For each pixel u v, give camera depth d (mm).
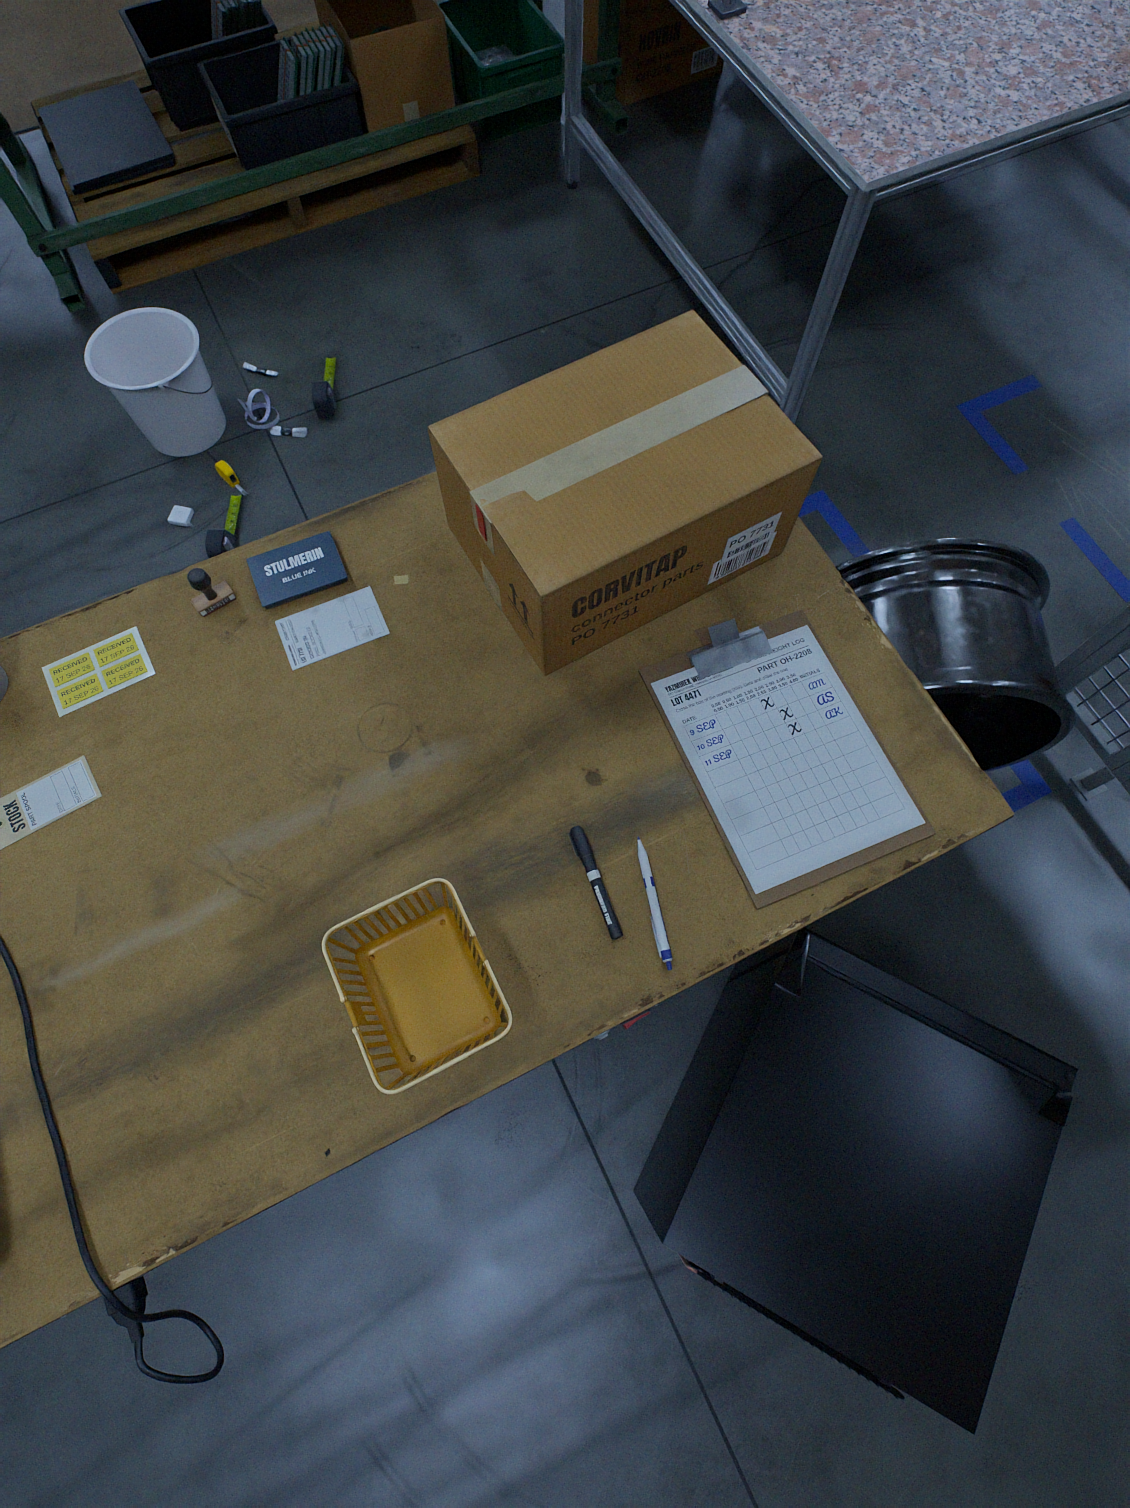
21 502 2136
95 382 2291
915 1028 1161
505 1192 1536
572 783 930
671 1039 1637
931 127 1522
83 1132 796
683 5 1740
